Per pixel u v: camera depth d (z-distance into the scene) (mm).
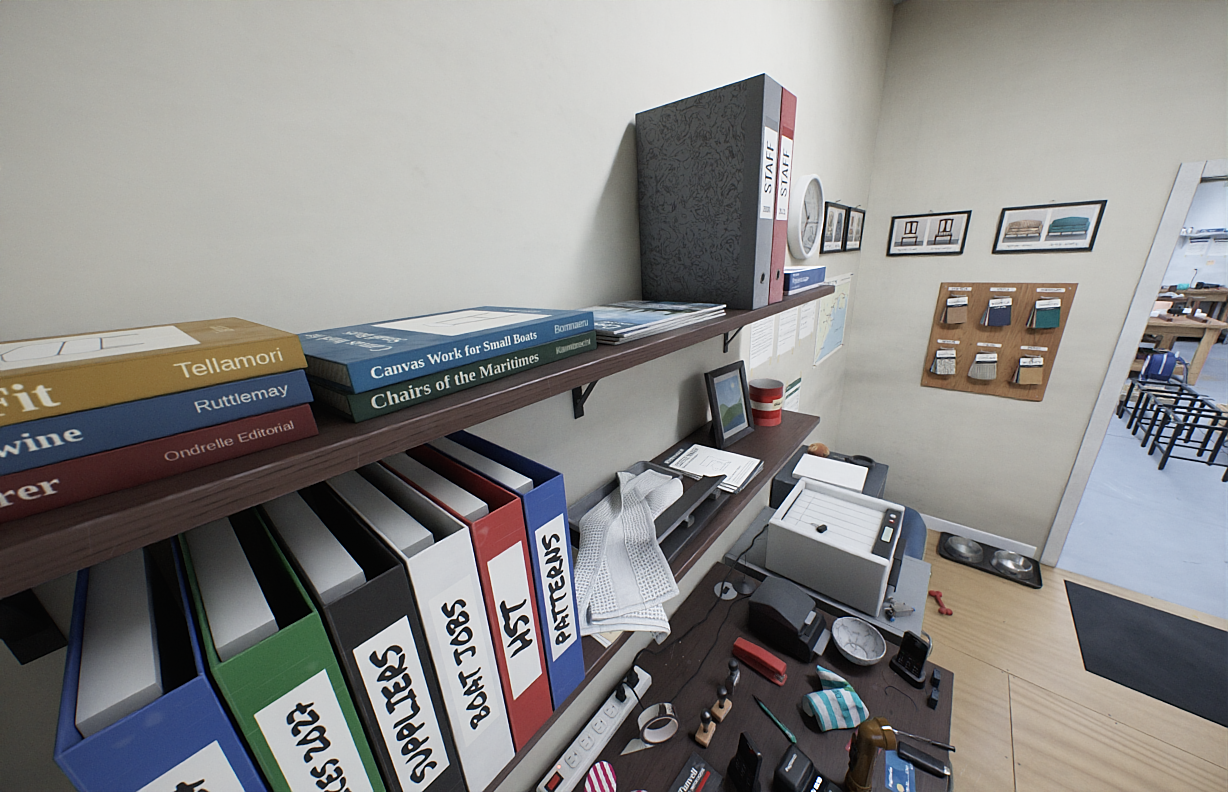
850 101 1806
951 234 2198
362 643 286
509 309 525
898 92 2176
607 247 787
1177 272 7058
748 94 634
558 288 711
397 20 463
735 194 690
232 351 235
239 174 387
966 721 1601
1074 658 1821
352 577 299
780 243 775
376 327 423
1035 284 2047
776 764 897
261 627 262
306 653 260
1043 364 2111
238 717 238
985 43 1933
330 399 313
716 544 1489
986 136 2017
